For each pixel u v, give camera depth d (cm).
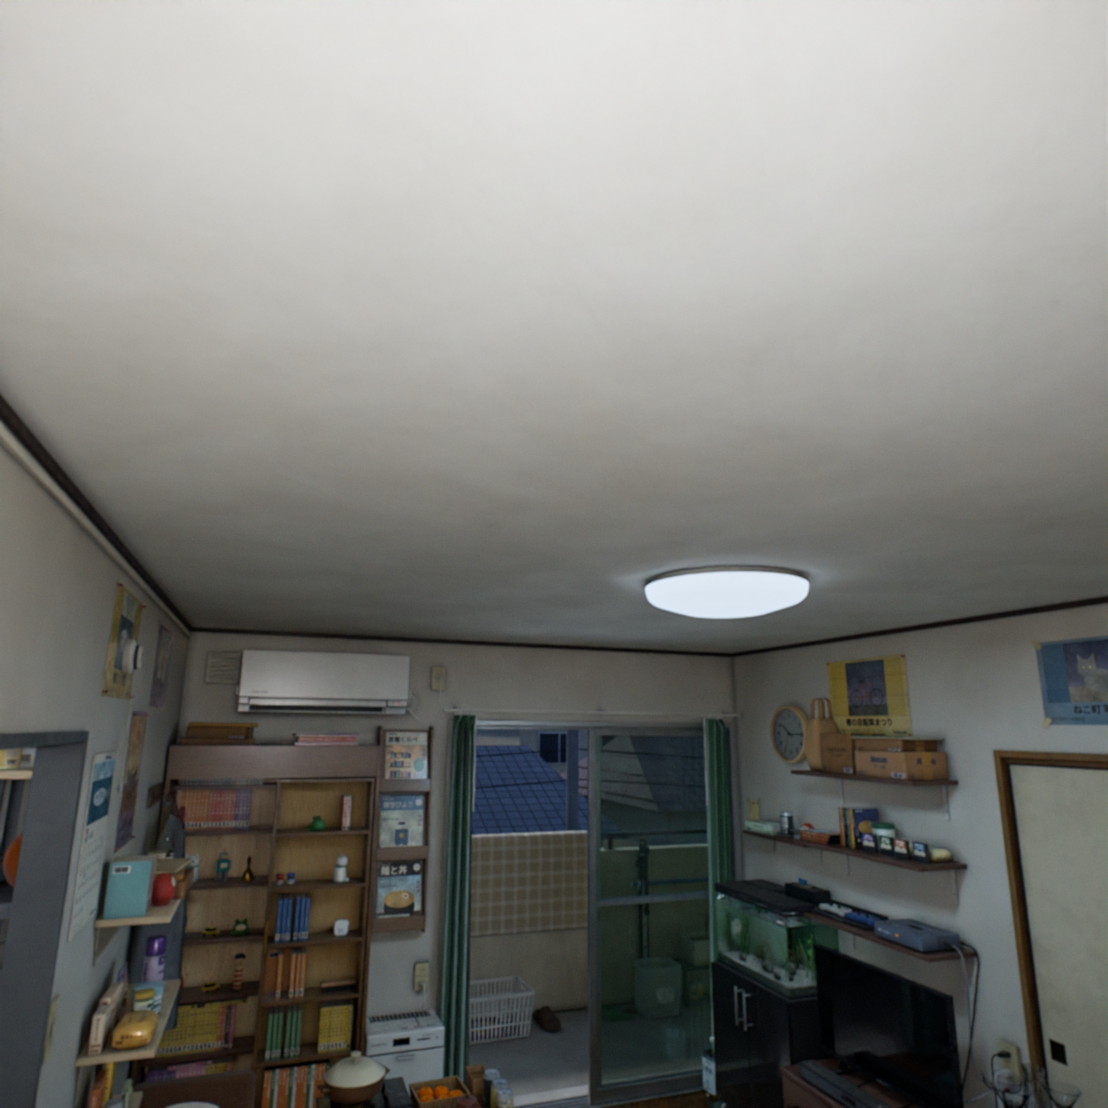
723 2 48.0
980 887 292.0
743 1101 359.7
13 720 127.6
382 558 209.7
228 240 72.2
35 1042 160.6
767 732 425.5
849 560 205.9
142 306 83.9
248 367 98.0
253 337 90.3
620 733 432.3
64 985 179.6
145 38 51.0
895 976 298.0
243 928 335.3
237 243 72.7
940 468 132.9
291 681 353.7
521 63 52.6
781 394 104.2
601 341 90.4
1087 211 66.9
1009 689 287.6
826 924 335.5
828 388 102.2
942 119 57.0
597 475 138.6
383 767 377.7
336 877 336.1
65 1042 185.8
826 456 127.7
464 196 65.9
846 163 61.5
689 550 196.3
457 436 120.6
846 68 52.7
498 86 54.5
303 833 333.1
